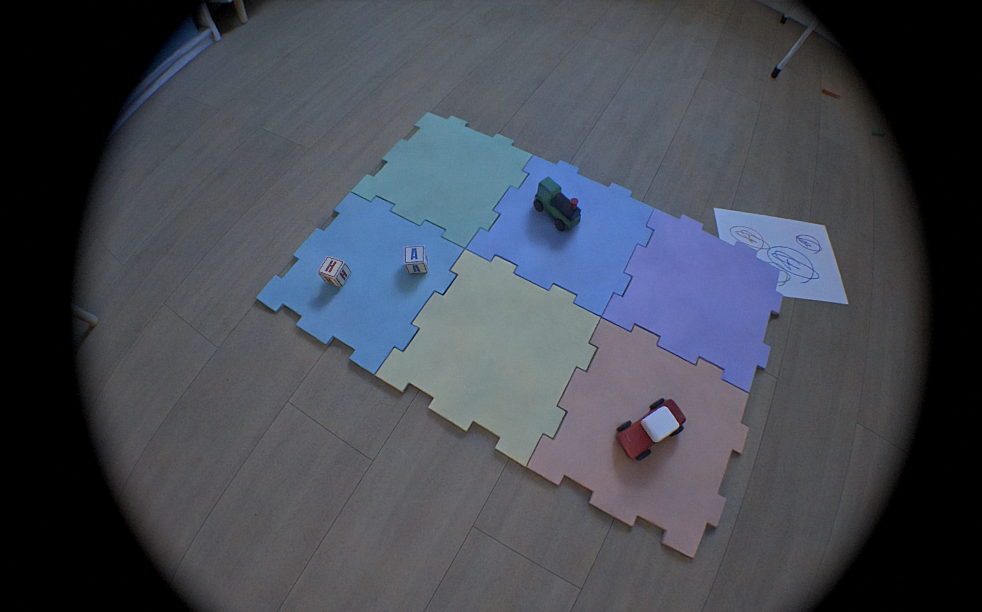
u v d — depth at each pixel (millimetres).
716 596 519
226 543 534
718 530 559
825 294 737
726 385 647
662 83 1000
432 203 795
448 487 583
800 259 771
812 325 708
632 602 519
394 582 526
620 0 1199
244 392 634
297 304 695
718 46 1104
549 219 784
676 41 1100
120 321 682
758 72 1056
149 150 885
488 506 573
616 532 560
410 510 568
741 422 630
